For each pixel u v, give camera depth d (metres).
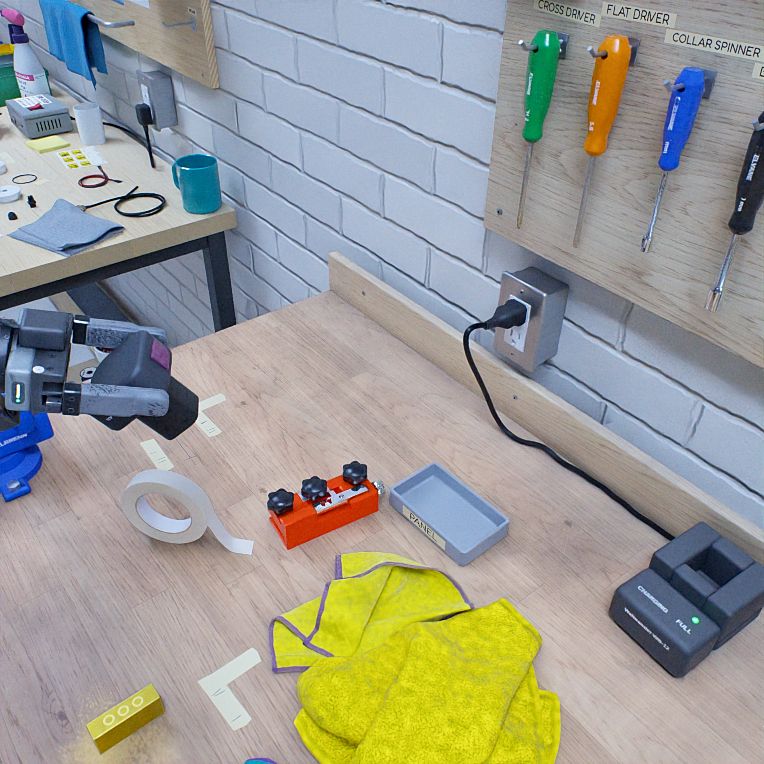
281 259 1.461
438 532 0.796
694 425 0.806
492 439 0.953
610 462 0.864
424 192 1.027
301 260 1.395
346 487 0.838
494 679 0.639
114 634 0.718
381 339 1.133
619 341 0.847
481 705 0.610
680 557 0.719
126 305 2.553
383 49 0.984
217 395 1.017
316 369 1.069
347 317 1.182
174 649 0.706
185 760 0.623
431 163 0.992
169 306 2.163
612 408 0.895
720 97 0.616
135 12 1.531
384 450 0.934
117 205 1.506
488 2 0.815
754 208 0.598
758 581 0.697
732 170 0.631
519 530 0.831
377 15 0.968
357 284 1.171
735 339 0.689
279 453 0.926
